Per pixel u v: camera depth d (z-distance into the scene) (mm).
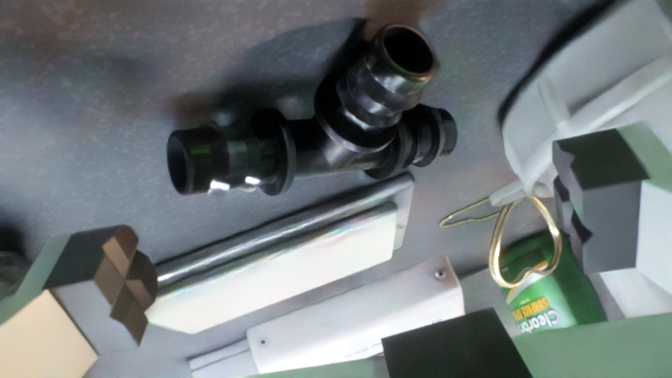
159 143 134
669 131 143
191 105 124
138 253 120
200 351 421
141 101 117
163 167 145
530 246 478
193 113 128
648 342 57
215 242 212
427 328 65
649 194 87
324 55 125
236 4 101
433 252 392
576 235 99
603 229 94
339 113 125
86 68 102
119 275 109
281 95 134
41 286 103
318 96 127
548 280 469
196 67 113
